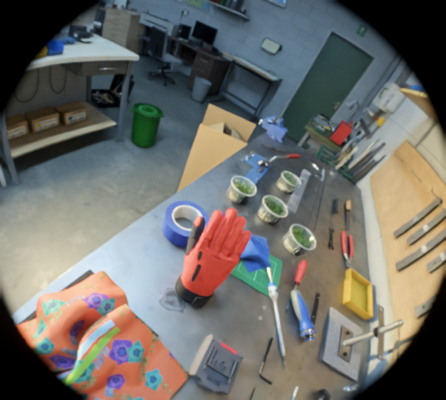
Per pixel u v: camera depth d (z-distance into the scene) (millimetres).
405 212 730
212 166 1642
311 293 578
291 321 495
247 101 4297
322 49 3255
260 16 3365
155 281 440
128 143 2151
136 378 303
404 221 706
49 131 1555
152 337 348
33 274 1041
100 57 1296
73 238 1282
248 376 376
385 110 1744
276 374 395
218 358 337
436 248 487
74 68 1286
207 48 3740
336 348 471
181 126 2836
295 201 869
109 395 270
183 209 560
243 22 3548
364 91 3205
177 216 574
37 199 1343
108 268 418
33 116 1429
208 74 3658
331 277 654
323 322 525
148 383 308
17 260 1042
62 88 1792
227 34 3792
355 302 613
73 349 273
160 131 2546
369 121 2178
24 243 1122
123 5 3978
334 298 597
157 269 459
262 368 391
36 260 1096
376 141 1565
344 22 2802
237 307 470
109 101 2548
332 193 1094
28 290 976
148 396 291
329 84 3509
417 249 546
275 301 497
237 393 348
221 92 4024
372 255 800
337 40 3087
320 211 911
